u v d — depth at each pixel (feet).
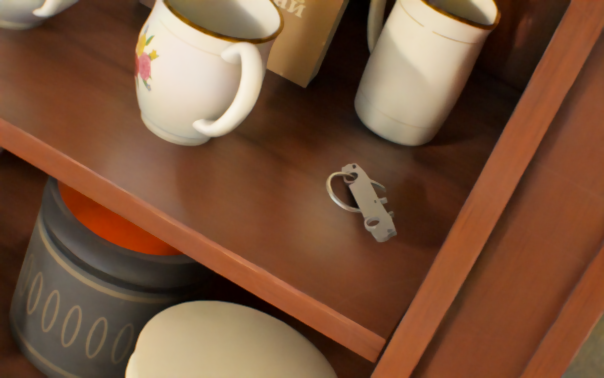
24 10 2.704
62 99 2.667
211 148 2.717
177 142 2.685
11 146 2.574
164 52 2.548
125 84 2.783
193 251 2.523
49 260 3.113
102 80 2.766
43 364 3.232
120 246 3.002
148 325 2.927
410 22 2.827
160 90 2.580
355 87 3.094
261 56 2.481
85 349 3.167
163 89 2.575
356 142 2.919
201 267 3.099
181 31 2.512
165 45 2.544
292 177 2.738
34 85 2.671
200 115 2.600
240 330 3.012
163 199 2.538
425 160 2.961
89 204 2.974
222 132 2.559
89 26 2.904
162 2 2.529
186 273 3.077
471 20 2.957
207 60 2.528
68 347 3.176
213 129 2.559
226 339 2.974
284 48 2.985
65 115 2.631
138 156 2.613
